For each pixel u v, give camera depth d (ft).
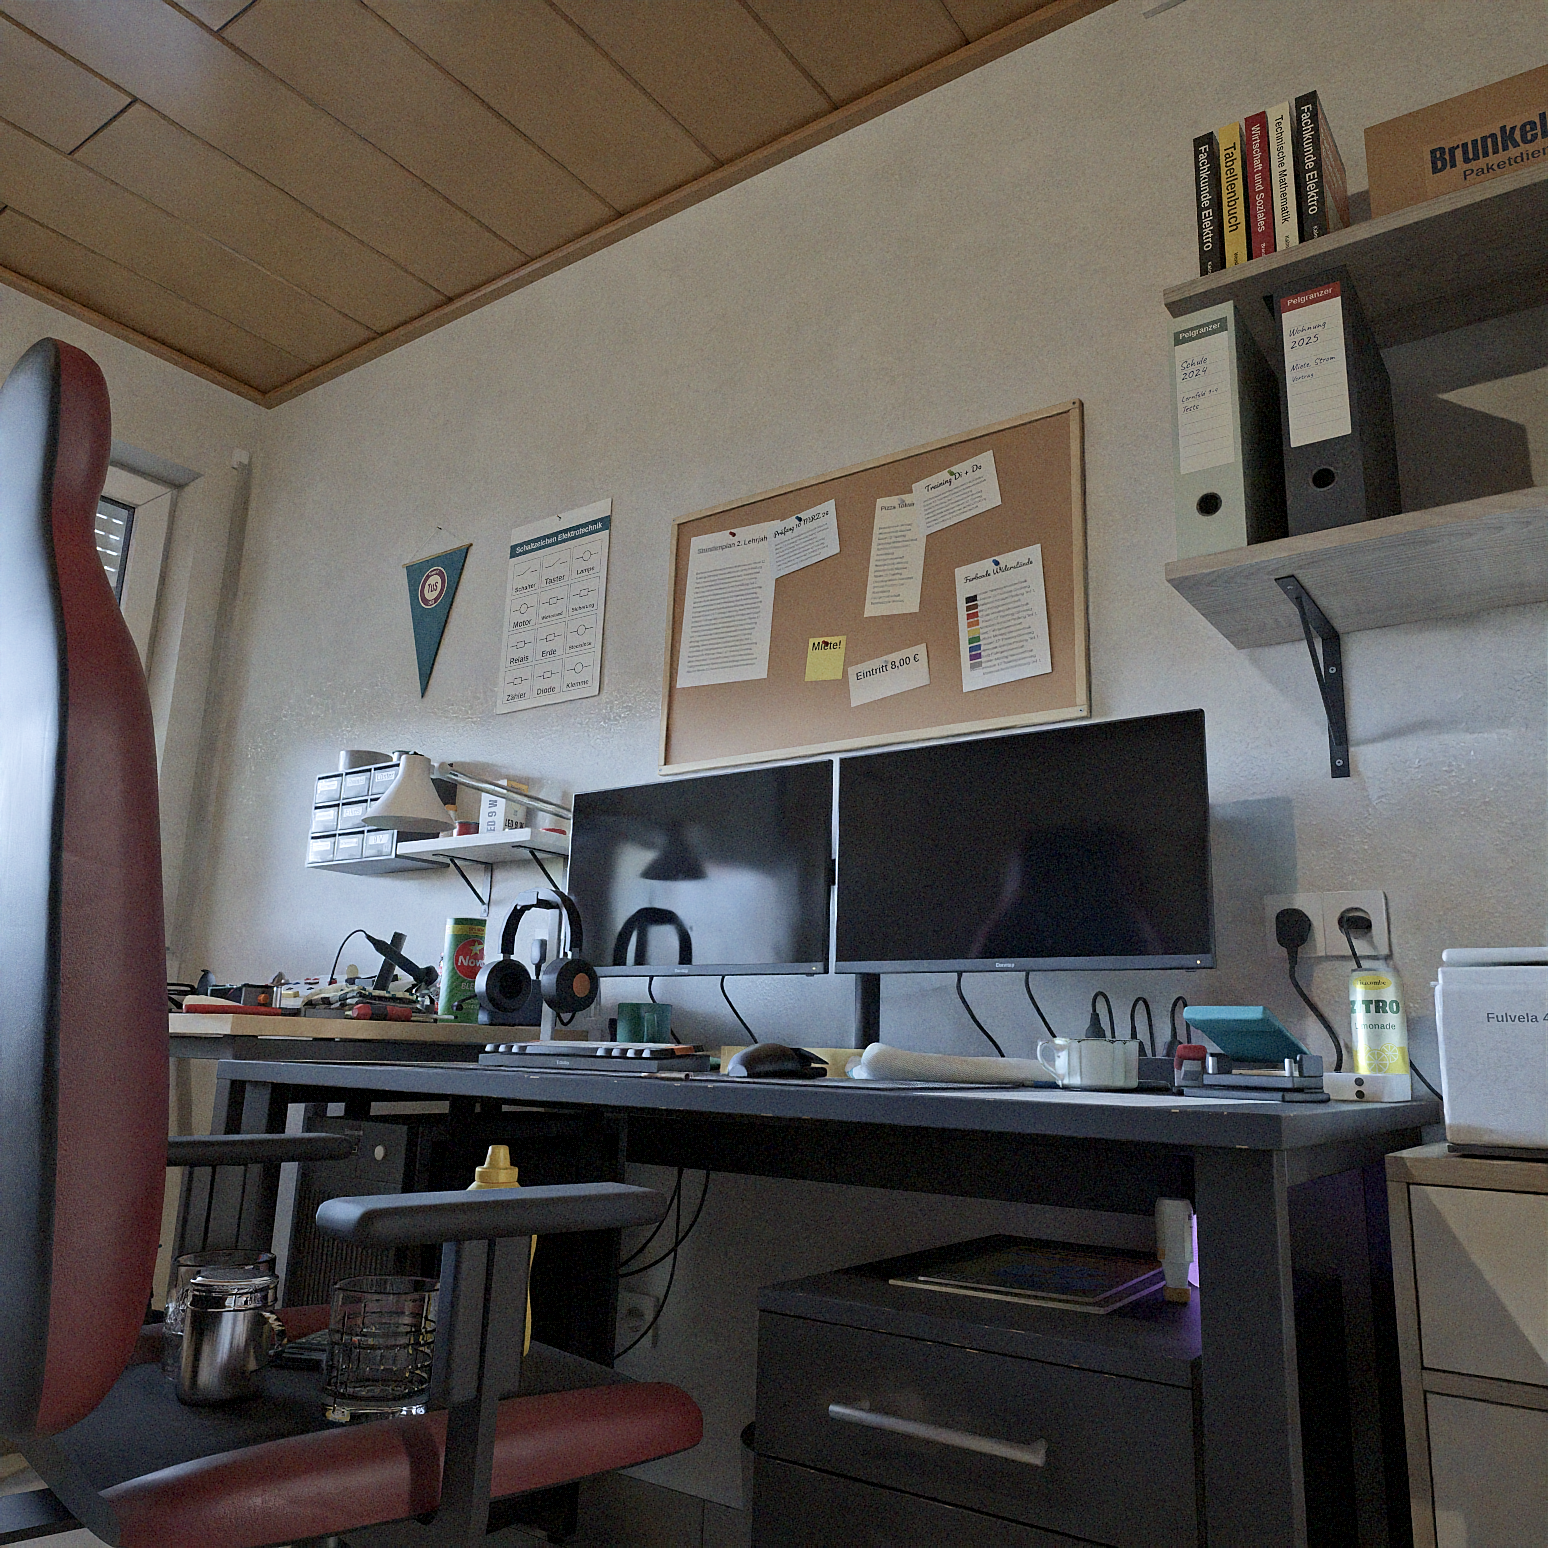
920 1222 5.843
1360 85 5.702
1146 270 6.166
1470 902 4.768
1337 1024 4.956
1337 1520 3.858
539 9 6.860
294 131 7.841
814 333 7.411
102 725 2.604
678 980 7.014
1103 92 6.535
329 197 8.447
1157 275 6.124
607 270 8.707
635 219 8.461
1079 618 5.944
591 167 8.081
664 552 7.789
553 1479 3.029
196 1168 4.148
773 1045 4.483
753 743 7.009
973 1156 5.074
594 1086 4.030
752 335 7.719
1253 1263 2.871
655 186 8.240
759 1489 3.551
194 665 10.349
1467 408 5.140
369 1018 6.079
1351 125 5.689
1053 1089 4.537
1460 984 3.553
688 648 7.455
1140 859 4.989
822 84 7.329
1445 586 4.704
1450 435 5.158
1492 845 4.763
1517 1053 3.427
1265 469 4.960
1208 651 5.582
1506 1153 3.406
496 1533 6.457
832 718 6.717
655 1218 3.032
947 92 7.178
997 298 6.669
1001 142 6.869
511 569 8.635
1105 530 6.008
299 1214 5.209
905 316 7.022
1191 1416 2.919
